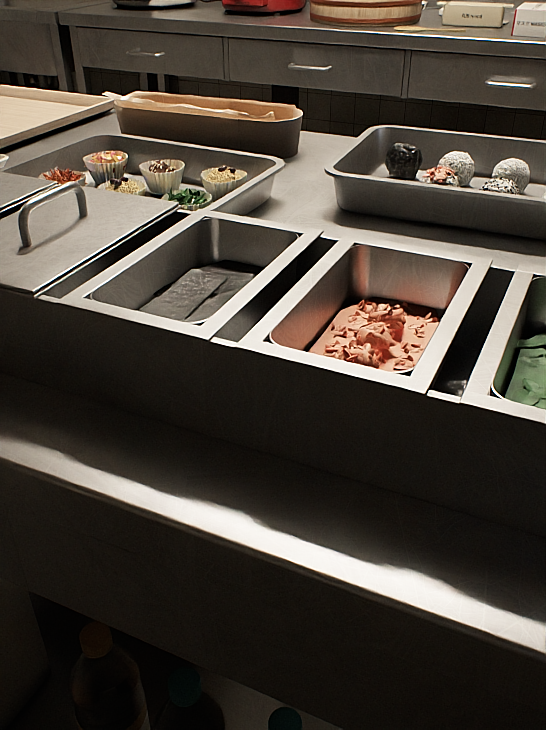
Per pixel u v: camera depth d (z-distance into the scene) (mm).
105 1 2690
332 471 411
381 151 887
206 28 2230
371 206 740
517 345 456
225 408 423
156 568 464
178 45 2308
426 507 389
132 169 876
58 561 516
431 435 368
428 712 416
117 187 731
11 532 523
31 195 596
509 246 682
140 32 2344
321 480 407
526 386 413
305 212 760
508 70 1929
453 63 1980
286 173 870
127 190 730
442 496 385
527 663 317
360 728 455
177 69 2353
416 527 376
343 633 363
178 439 439
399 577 348
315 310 466
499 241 692
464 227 714
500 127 2568
